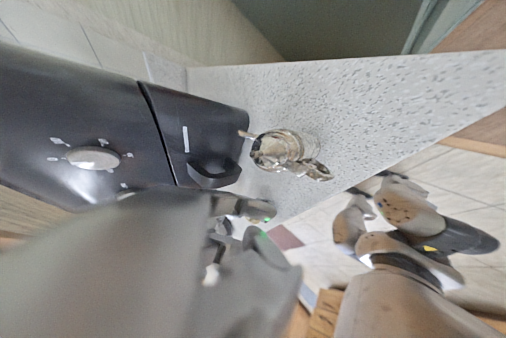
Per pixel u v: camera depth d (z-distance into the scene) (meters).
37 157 0.089
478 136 0.455
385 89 0.101
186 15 0.279
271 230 1.752
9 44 0.076
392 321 0.144
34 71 0.075
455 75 0.079
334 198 0.932
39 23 0.197
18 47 0.077
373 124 0.113
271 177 0.241
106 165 0.112
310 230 1.222
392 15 0.231
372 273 0.219
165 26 0.274
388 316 0.150
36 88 0.075
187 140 0.153
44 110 0.078
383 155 0.116
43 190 0.111
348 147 0.133
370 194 0.753
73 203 0.136
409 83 0.092
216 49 0.356
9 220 0.226
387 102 0.103
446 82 0.082
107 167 0.113
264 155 0.111
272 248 0.062
